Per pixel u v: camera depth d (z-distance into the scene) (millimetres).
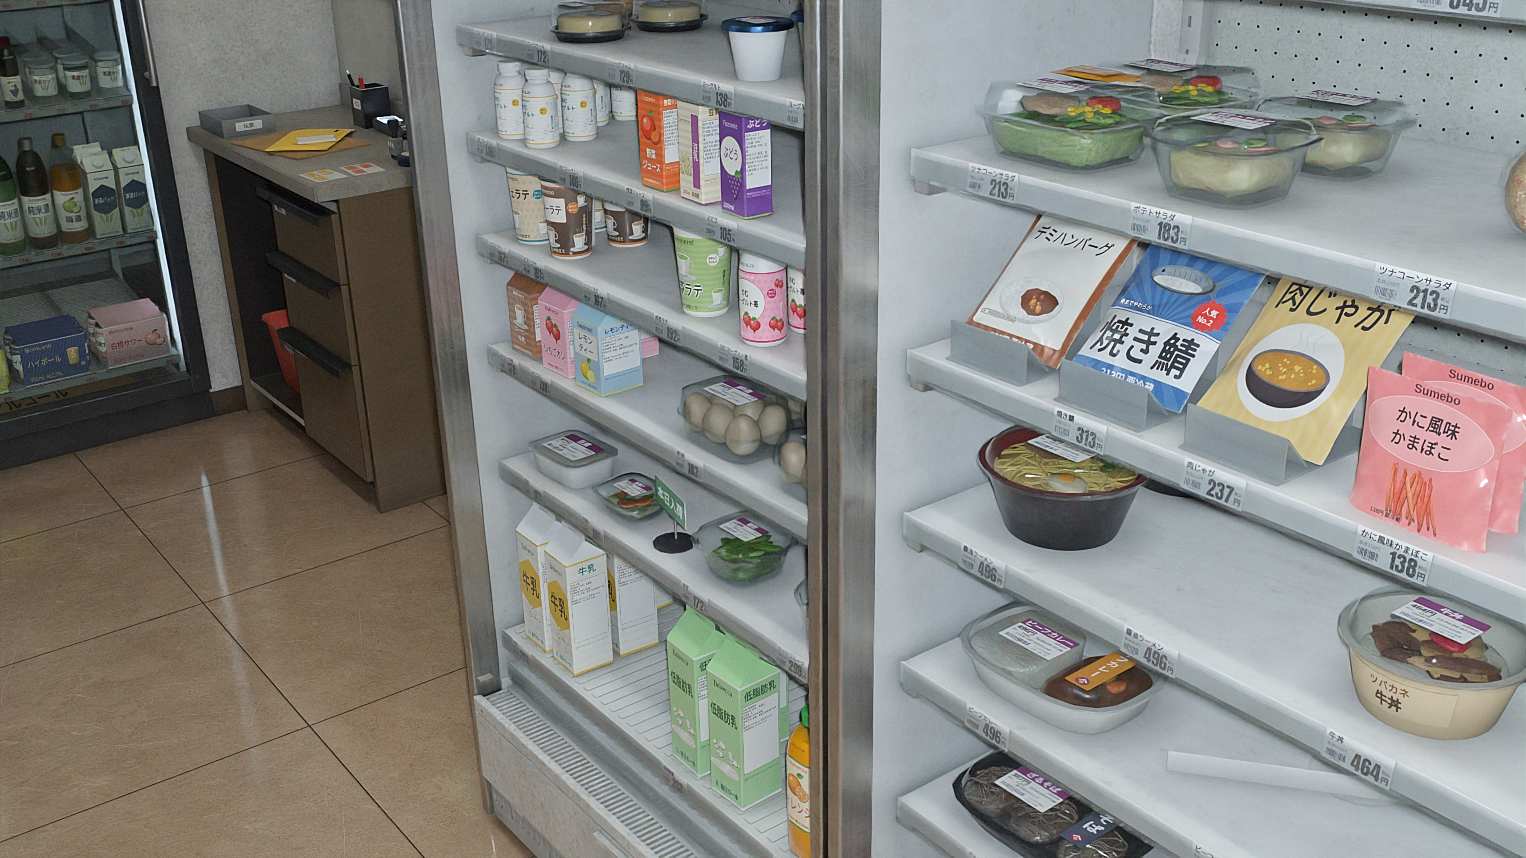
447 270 2190
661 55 1812
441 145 2124
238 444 4085
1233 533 1508
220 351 4222
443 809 2606
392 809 2608
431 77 2083
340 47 4135
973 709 1551
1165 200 1228
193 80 3950
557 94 2106
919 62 1396
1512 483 1096
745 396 1875
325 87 4173
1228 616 1360
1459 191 1237
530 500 2412
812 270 1444
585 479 2241
